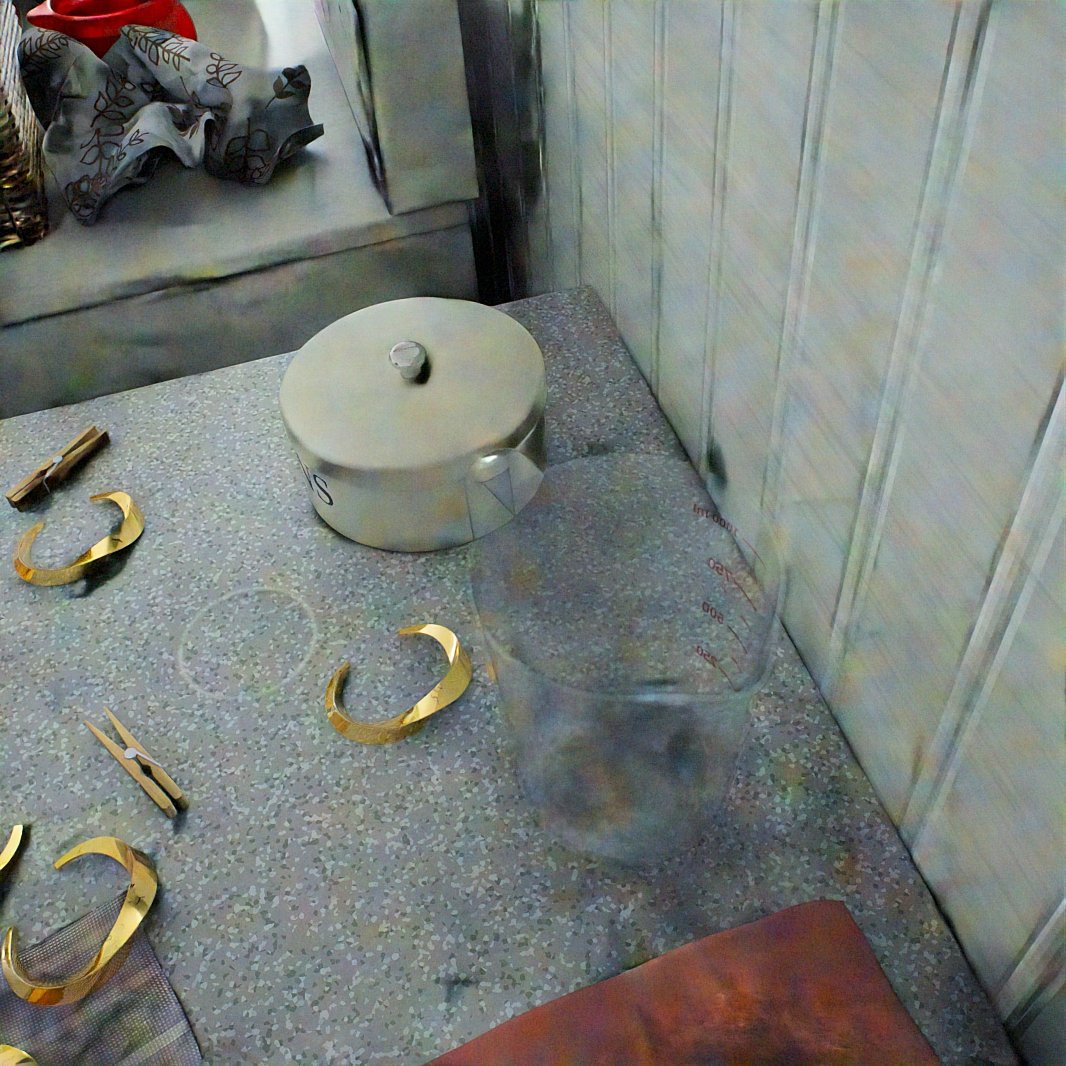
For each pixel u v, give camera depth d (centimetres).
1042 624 34.2
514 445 59.2
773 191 45.6
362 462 57.3
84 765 53.7
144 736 54.7
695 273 57.4
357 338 64.3
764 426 53.3
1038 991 39.8
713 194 52.2
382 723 53.5
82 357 85.3
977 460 35.6
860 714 50.3
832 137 39.6
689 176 54.7
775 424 51.9
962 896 44.3
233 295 85.3
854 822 49.1
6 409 86.5
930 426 38.0
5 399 85.8
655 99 56.6
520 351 62.6
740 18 44.4
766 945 39.9
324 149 93.0
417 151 81.3
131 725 55.2
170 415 71.4
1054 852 36.6
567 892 47.8
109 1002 45.5
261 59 106.1
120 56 96.1
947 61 31.7
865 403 42.3
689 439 65.6
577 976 45.3
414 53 76.1
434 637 56.9
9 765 54.0
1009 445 33.6
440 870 48.9
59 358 84.7
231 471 67.4
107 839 49.9
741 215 49.5
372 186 88.3
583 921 46.9
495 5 86.5
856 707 50.6
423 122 79.9
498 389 60.4
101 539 64.2
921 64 33.0
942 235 34.3
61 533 64.7
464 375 61.3
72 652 58.6
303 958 46.5
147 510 65.6
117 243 85.1
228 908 48.3
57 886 49.4
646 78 57.1
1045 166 28.7
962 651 39.6
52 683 57.3
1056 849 36.4
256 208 87.2
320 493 61.5
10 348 82.9
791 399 49.3
